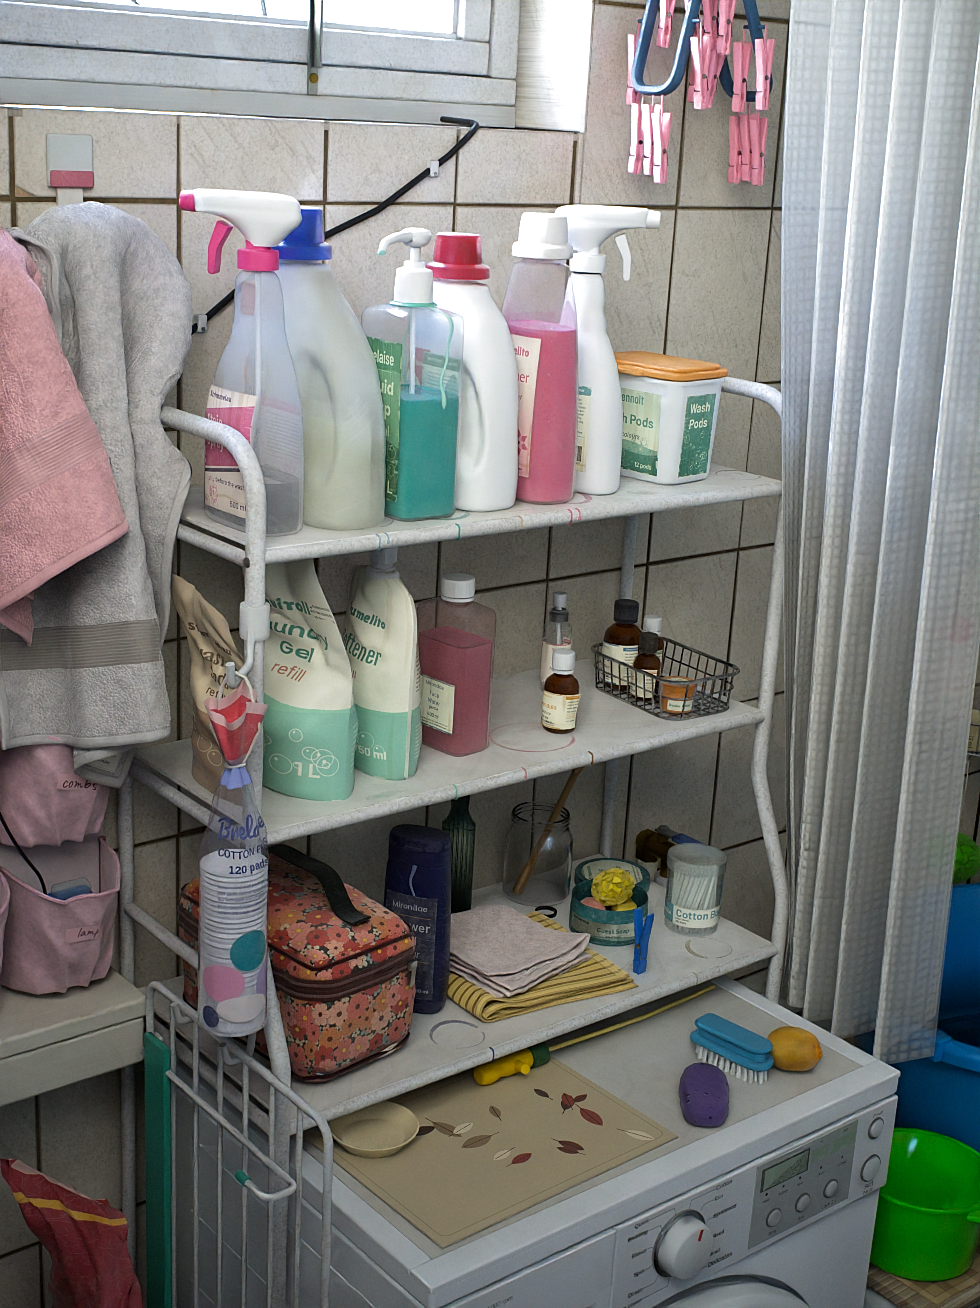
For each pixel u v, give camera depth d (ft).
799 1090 5.703
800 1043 5.716
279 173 5.345
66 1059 5.329
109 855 5.464
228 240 5.298
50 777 5.106
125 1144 5.848
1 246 4.575
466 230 5.844
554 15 6.086
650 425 5.728
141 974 5.814
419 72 6.169
